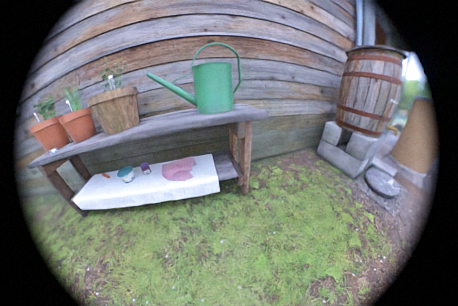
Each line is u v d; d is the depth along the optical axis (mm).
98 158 743
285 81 844
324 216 563
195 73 469
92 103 332
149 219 641
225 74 469
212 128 905
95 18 300
